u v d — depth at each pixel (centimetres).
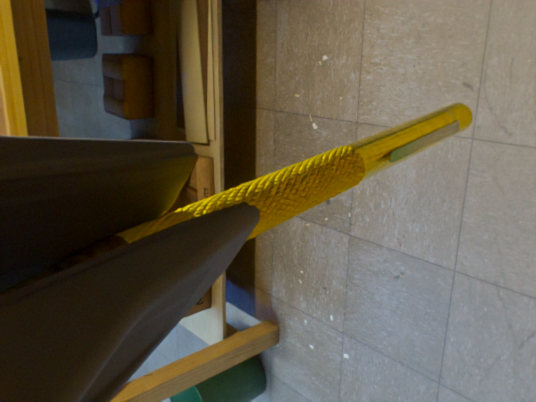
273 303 169.7
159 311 6.1
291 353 167.8
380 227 130.1
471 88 105.4
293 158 148.8
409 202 122.1
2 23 90.6
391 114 121.0
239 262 179.6
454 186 112.6
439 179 115.0
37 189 5.6
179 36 144.3
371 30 120.5
